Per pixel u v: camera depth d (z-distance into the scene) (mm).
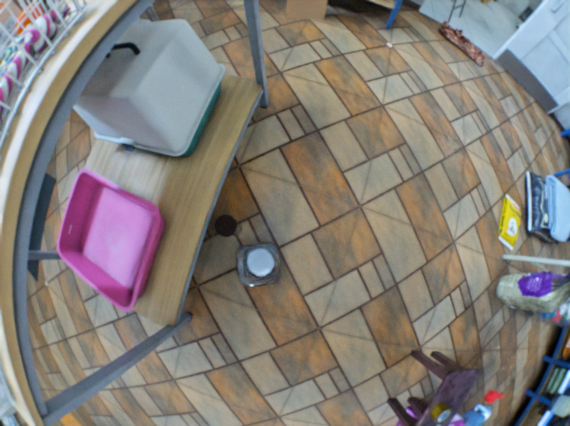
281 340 806
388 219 869
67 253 605
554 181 645
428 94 956
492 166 907
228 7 1049
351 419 741
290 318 819
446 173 897
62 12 91
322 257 850
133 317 810
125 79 385
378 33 1016
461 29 997
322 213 872
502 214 850
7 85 75
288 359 794
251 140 912
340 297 829
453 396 479
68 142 931
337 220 869
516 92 1005
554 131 979
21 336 104
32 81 106
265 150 906
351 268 844
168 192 711
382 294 829
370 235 861
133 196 602
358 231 863
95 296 818
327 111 931
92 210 699
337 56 979
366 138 915
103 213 697
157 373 773
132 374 765
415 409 653
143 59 392
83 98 397
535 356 714
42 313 784
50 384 691
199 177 717
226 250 854
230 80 769
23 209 122
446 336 793
